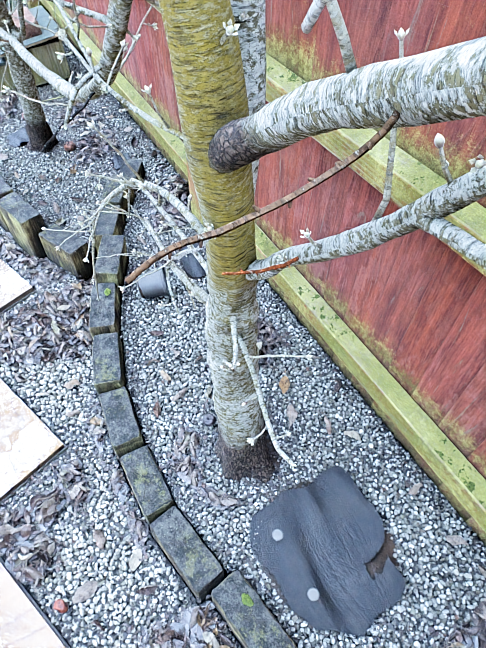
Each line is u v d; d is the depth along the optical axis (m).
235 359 0.882
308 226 1.414
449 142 0.883
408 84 0.298
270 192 1.529
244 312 0.901
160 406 1.475
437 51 0.290
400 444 1.417
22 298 1.820
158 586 1.236
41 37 2.510
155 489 1.316
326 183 1.247
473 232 0.858
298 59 1.150
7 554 1.249
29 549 1.261
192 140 0.580
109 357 1.534
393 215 0.487
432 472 1.347
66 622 1.187
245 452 1.251
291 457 1.385
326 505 1.302
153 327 1.674
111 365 1.515
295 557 1.210
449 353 1.099
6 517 1.314
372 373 1.343
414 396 1.273
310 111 0.394
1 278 1.851
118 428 1.403
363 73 0.336
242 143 0.513
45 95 2.635
